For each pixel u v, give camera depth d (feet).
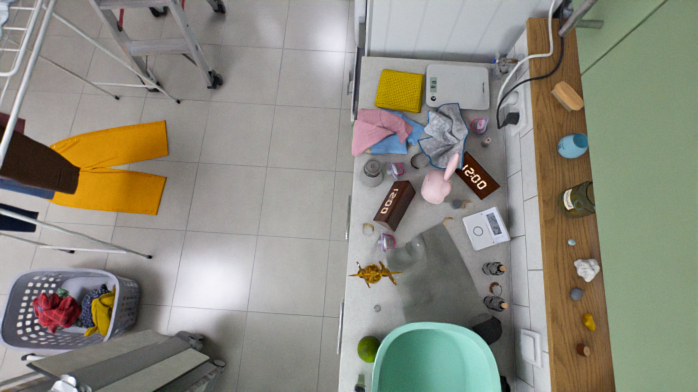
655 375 0.907
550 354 2.311
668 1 0.940
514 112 3.037
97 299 5.241
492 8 3.032
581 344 2.249
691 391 0.809
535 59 2.842
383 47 3.649
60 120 6.653
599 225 1.154
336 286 5.883
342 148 6.510
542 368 2.457
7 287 5.879
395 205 2.953
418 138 3.365
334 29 7.169
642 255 0.973
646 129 0.986
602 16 1.205
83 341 5.288
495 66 3.192
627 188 1.043
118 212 6.203
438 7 3.062
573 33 2.905
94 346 3.779
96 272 5.188
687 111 0.864
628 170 1.043
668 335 0.877
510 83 3.320
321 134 6.581
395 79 3.472
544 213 2.520
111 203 6.214
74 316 5.319
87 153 6.451
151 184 6.307
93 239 4.652
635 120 1.029
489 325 2.881
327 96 6.783
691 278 0.827
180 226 6.140
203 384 4.685
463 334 2.538
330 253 6.022
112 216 6.185
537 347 2.491
